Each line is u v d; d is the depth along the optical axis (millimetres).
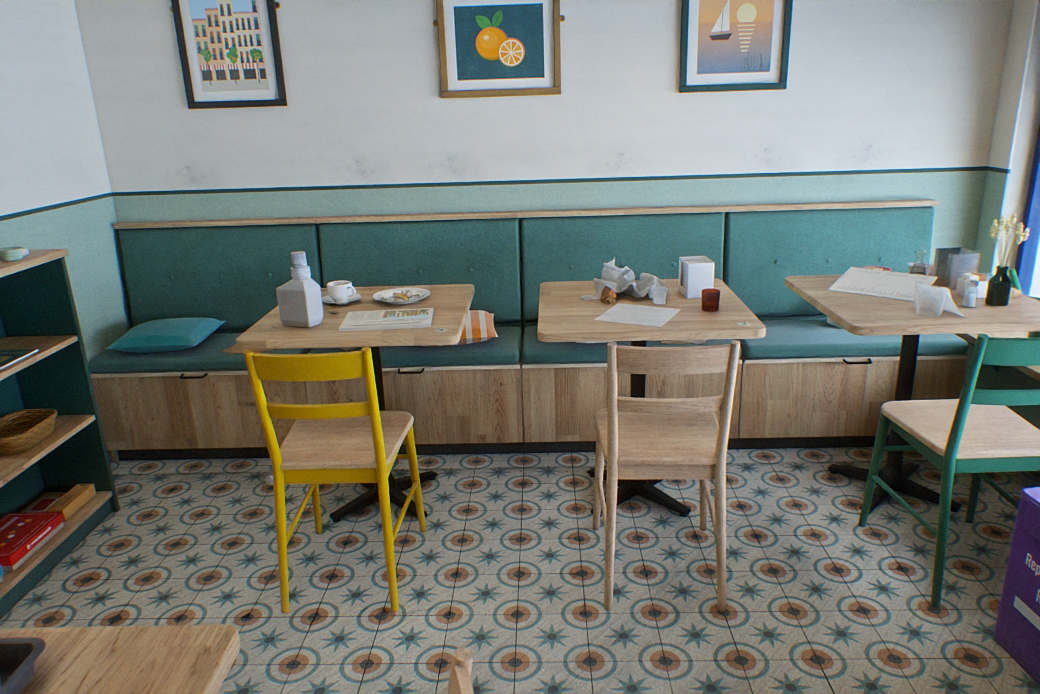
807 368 3051
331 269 3360
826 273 3308
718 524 2161
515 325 3413
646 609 2227
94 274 3214
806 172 3260
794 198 3295
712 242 3290
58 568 2525
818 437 3187
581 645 2089
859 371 3050
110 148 3296
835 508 2733
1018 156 3075
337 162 3292
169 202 3363
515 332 3298
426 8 3093
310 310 2444
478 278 3353
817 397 3089
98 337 3232
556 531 2646
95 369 3109
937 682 1918
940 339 3022
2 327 2646
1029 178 3101
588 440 3172
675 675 1969
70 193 3062
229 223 3315
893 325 2290
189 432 3203
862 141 3215
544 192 3311
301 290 2417
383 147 3268
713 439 2244
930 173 3249
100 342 3246
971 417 2336
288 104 3222
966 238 3331
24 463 2374
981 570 2356
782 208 3240
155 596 2362
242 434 3200
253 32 3129
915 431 2257
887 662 1990
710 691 1913
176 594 2368
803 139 3218
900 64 3117
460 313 2576
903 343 2661
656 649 2064
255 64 3167
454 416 3152
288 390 3133
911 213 3240
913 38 3085
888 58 3111
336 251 3341
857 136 3209
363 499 2809
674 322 2393
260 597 2340
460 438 3183
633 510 2764
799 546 2512
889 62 3116
